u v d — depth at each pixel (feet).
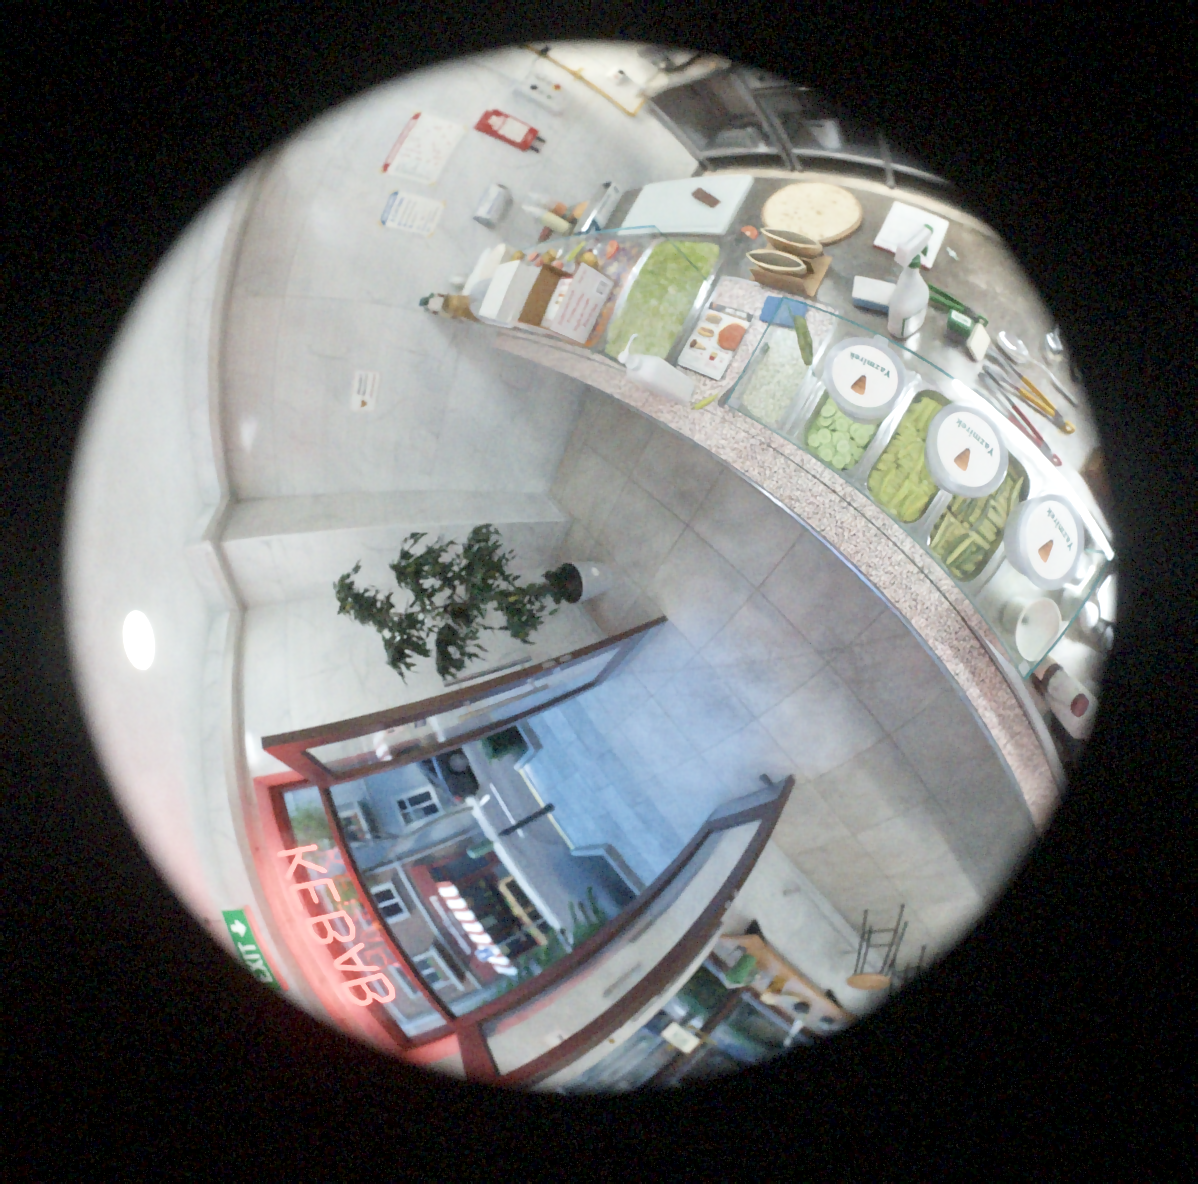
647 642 6.644
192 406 1.861
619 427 6.690
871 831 2.838
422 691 4.727
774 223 1.260
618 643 5.284
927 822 2.018
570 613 7.978
